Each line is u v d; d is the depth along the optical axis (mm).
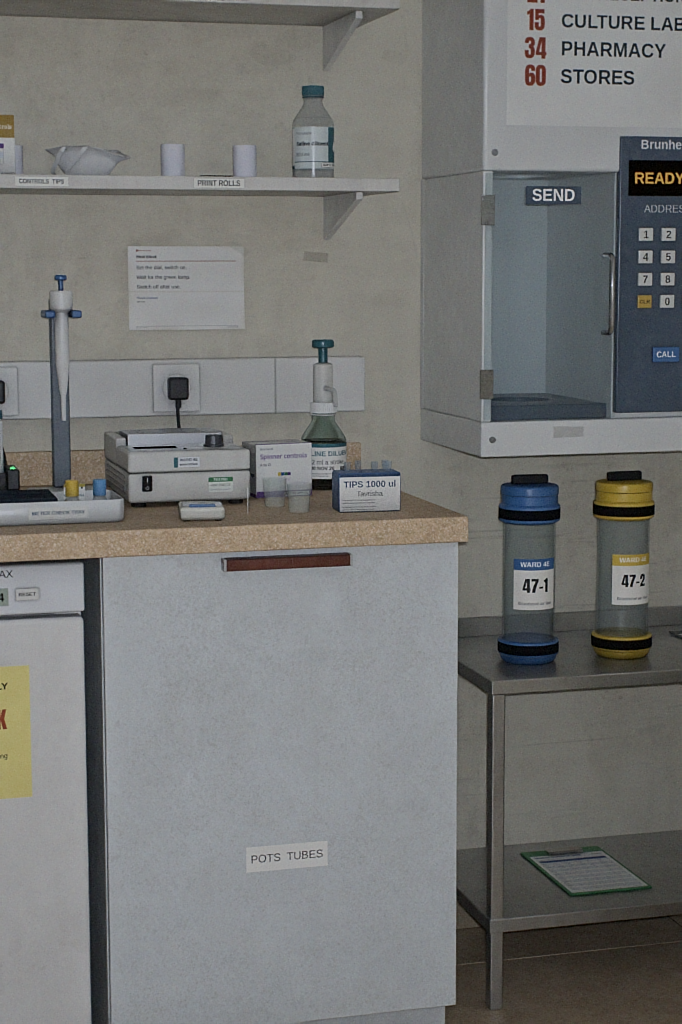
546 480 3280
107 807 2812
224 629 2825
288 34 3331
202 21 3268
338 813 2912
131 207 3295
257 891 2892
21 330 3272
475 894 3345
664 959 3478
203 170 3321
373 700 2903
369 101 3385
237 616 2828
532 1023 3187
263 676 2851
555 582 3602
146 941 2855
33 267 3263
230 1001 2903
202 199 3327
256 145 3340
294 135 3207
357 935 2946
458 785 3602
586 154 3148
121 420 3338
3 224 3241
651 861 3528
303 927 2920
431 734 2936
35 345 3281
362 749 2909
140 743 2813
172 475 2989
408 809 2942
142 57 3268
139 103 3276
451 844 2969
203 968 2885
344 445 3219
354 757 2907
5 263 3250
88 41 3240
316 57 3349
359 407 3401
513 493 3245
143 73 3272
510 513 3250
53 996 2830
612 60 3139
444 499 3520
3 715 2755
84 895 2823
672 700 3701
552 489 3248
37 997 2823
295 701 2870
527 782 3640
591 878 3418
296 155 3206
